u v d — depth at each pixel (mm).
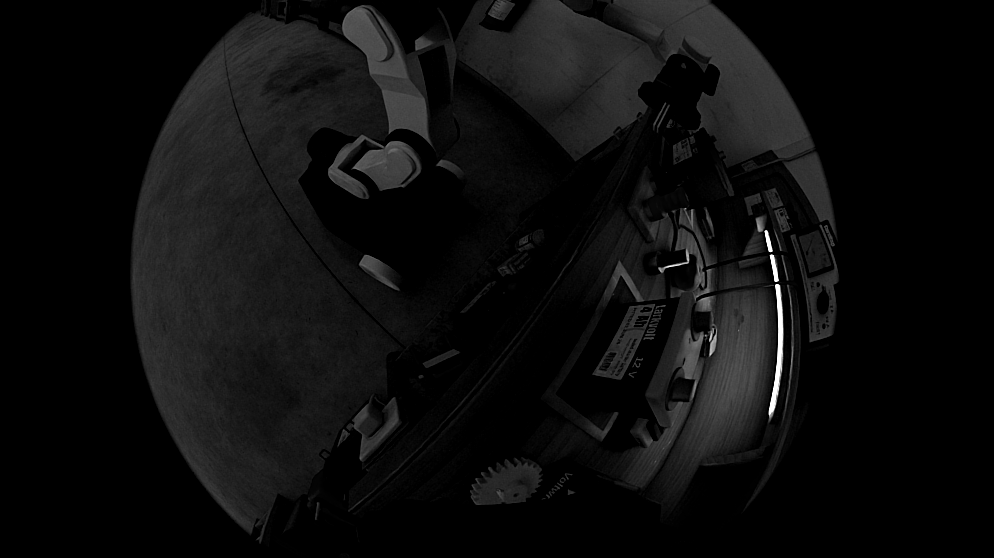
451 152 1214
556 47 871
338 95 979
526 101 1337
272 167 790
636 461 230
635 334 188
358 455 481
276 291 761
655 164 380
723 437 189
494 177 1294
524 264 849
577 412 191
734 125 475
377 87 1092
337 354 841
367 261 802
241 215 695
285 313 767
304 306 814
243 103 631
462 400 159
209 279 562
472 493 135
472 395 163
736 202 543
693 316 147
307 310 817
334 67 971
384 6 147
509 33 922
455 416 154
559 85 1096
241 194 695
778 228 175
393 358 793
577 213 1188
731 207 566
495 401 166
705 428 253
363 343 898
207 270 558
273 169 793
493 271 936
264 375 654
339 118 975
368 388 866
